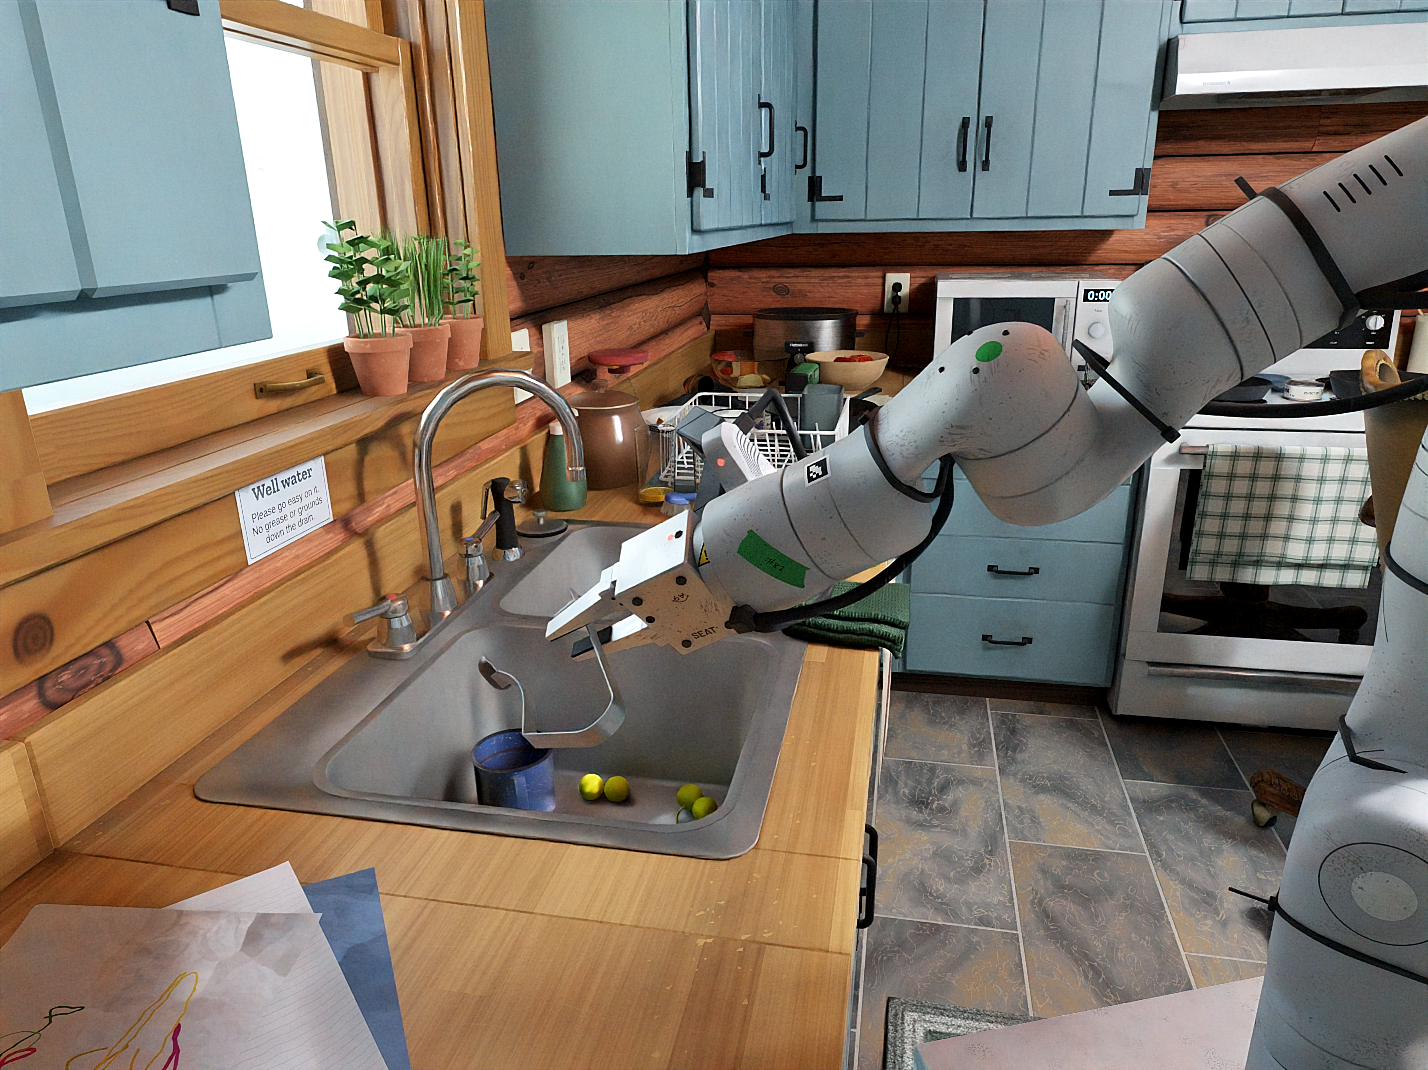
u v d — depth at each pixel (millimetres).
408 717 1004
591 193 1515
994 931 1933
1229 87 2312
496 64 1481
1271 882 2058
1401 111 2628
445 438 1369
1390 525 1734
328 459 1094
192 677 894
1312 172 416
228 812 803
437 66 1363
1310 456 2268
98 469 868
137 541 827
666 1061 560
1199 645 2531
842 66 2565
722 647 1102
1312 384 2446
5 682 711
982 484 474
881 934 1930
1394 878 498
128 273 415
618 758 1168
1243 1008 793
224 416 1022
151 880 722
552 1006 601
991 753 2562
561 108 1483
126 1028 587
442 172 1411
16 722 752
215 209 464
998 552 2610
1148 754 2544
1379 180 394
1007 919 1965
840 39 2545
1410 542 484
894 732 2673
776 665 1037
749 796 807
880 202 2655
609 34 1435
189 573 889
